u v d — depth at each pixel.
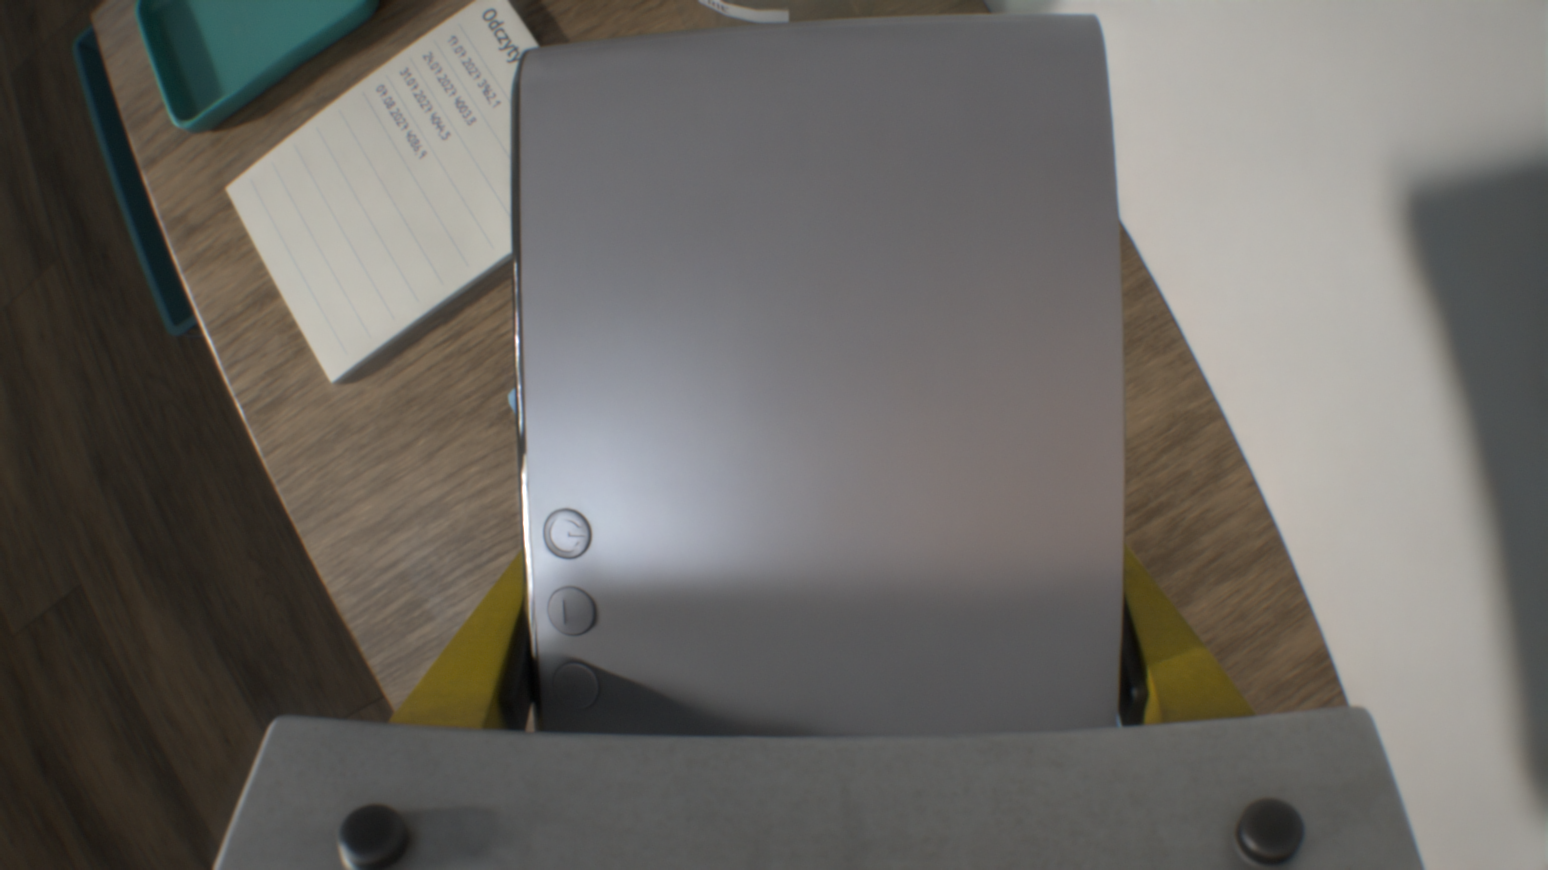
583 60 0.126
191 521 1.293
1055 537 0.120
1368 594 0.336
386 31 0.407
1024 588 0.121
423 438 0.408
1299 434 0.338
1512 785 0.265
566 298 0.128
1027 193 0.118
